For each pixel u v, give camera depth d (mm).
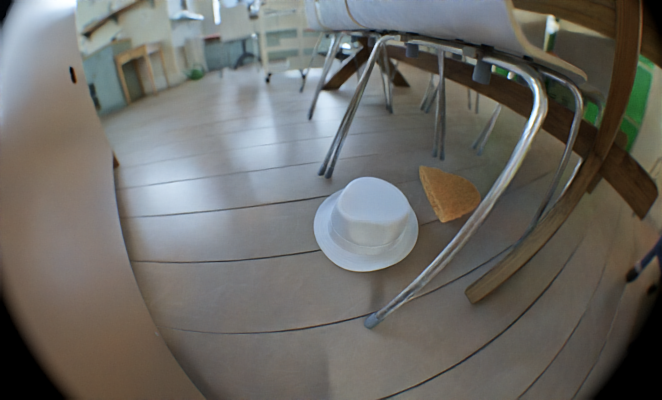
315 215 517
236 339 263
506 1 81
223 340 256
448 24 163
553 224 241
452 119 1050
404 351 248
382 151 769
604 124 142
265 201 562
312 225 496
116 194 542
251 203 554
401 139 846
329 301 341
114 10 1121
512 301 272
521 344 184
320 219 505
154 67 1929
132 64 1712
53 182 107
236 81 1867
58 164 134
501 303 278
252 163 712
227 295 336
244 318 301
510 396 100
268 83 1682
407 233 465
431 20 181
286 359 244
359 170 676
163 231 445
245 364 226
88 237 156
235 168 688
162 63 1872
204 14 2598
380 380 209
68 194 143
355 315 316
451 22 156
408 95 1379
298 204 554
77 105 287
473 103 1349
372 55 448
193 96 1560
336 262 410
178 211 512
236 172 669
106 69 1335
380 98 1294
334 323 313
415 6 181
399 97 1328
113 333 83
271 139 852
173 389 88
